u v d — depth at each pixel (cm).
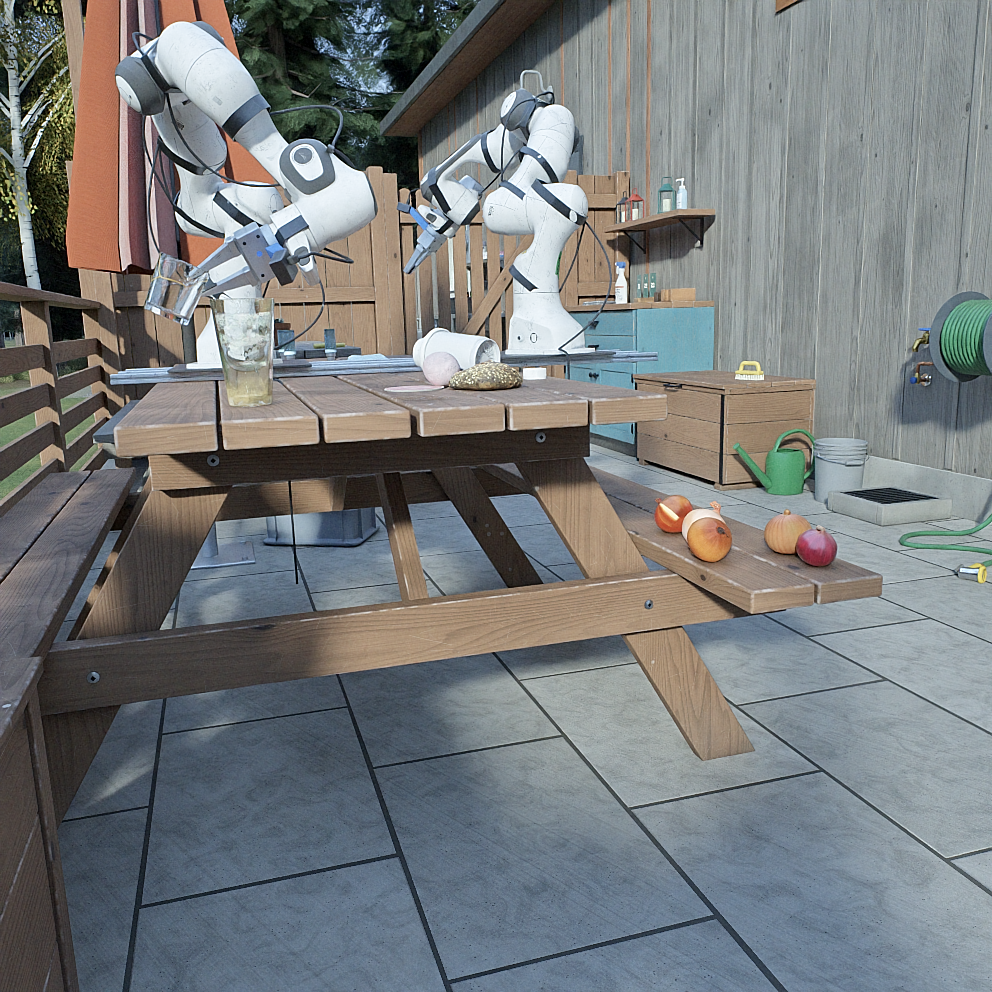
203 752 183.4
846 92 408.0
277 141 162.0
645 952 122.4
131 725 196.9
